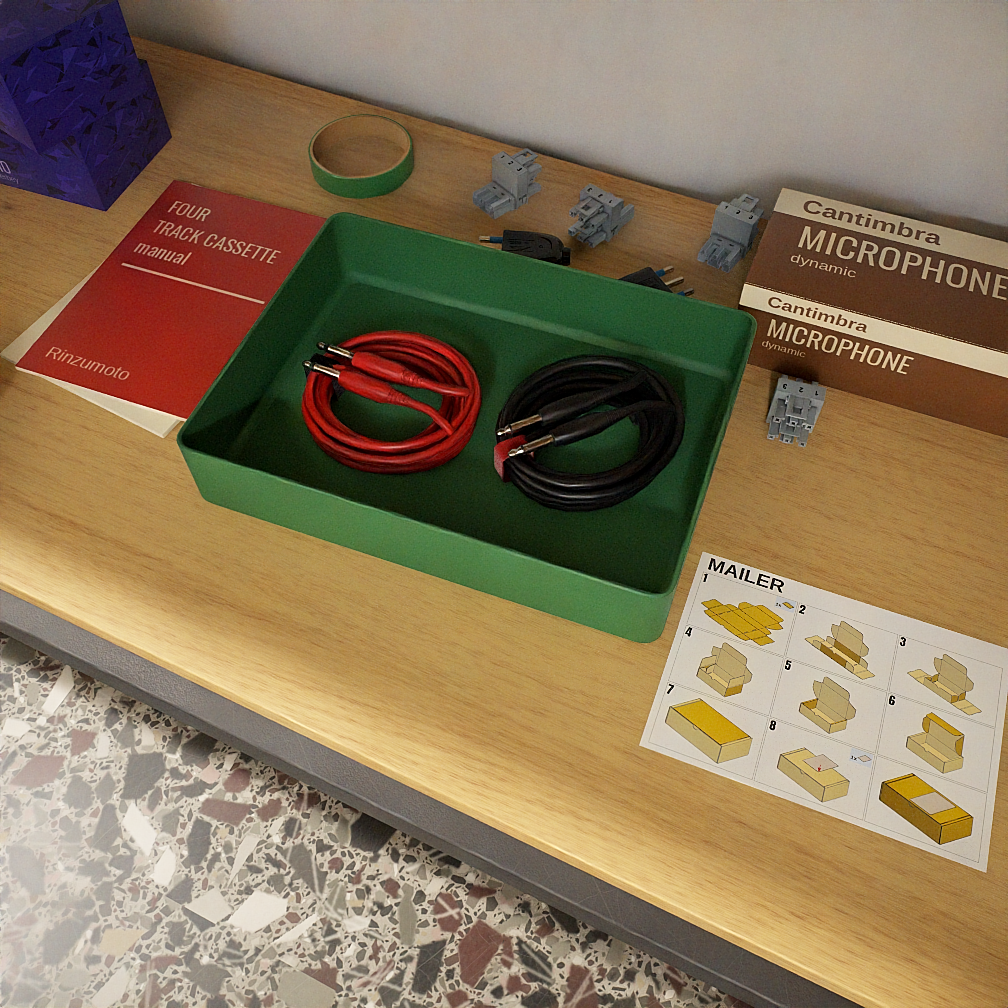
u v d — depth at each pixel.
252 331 0.622
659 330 0.663
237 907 0.771
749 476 0.628
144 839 0.801
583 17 0.740
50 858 0.794
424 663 0.559
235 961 0.750
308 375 0.642
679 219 0.764
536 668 0.556
